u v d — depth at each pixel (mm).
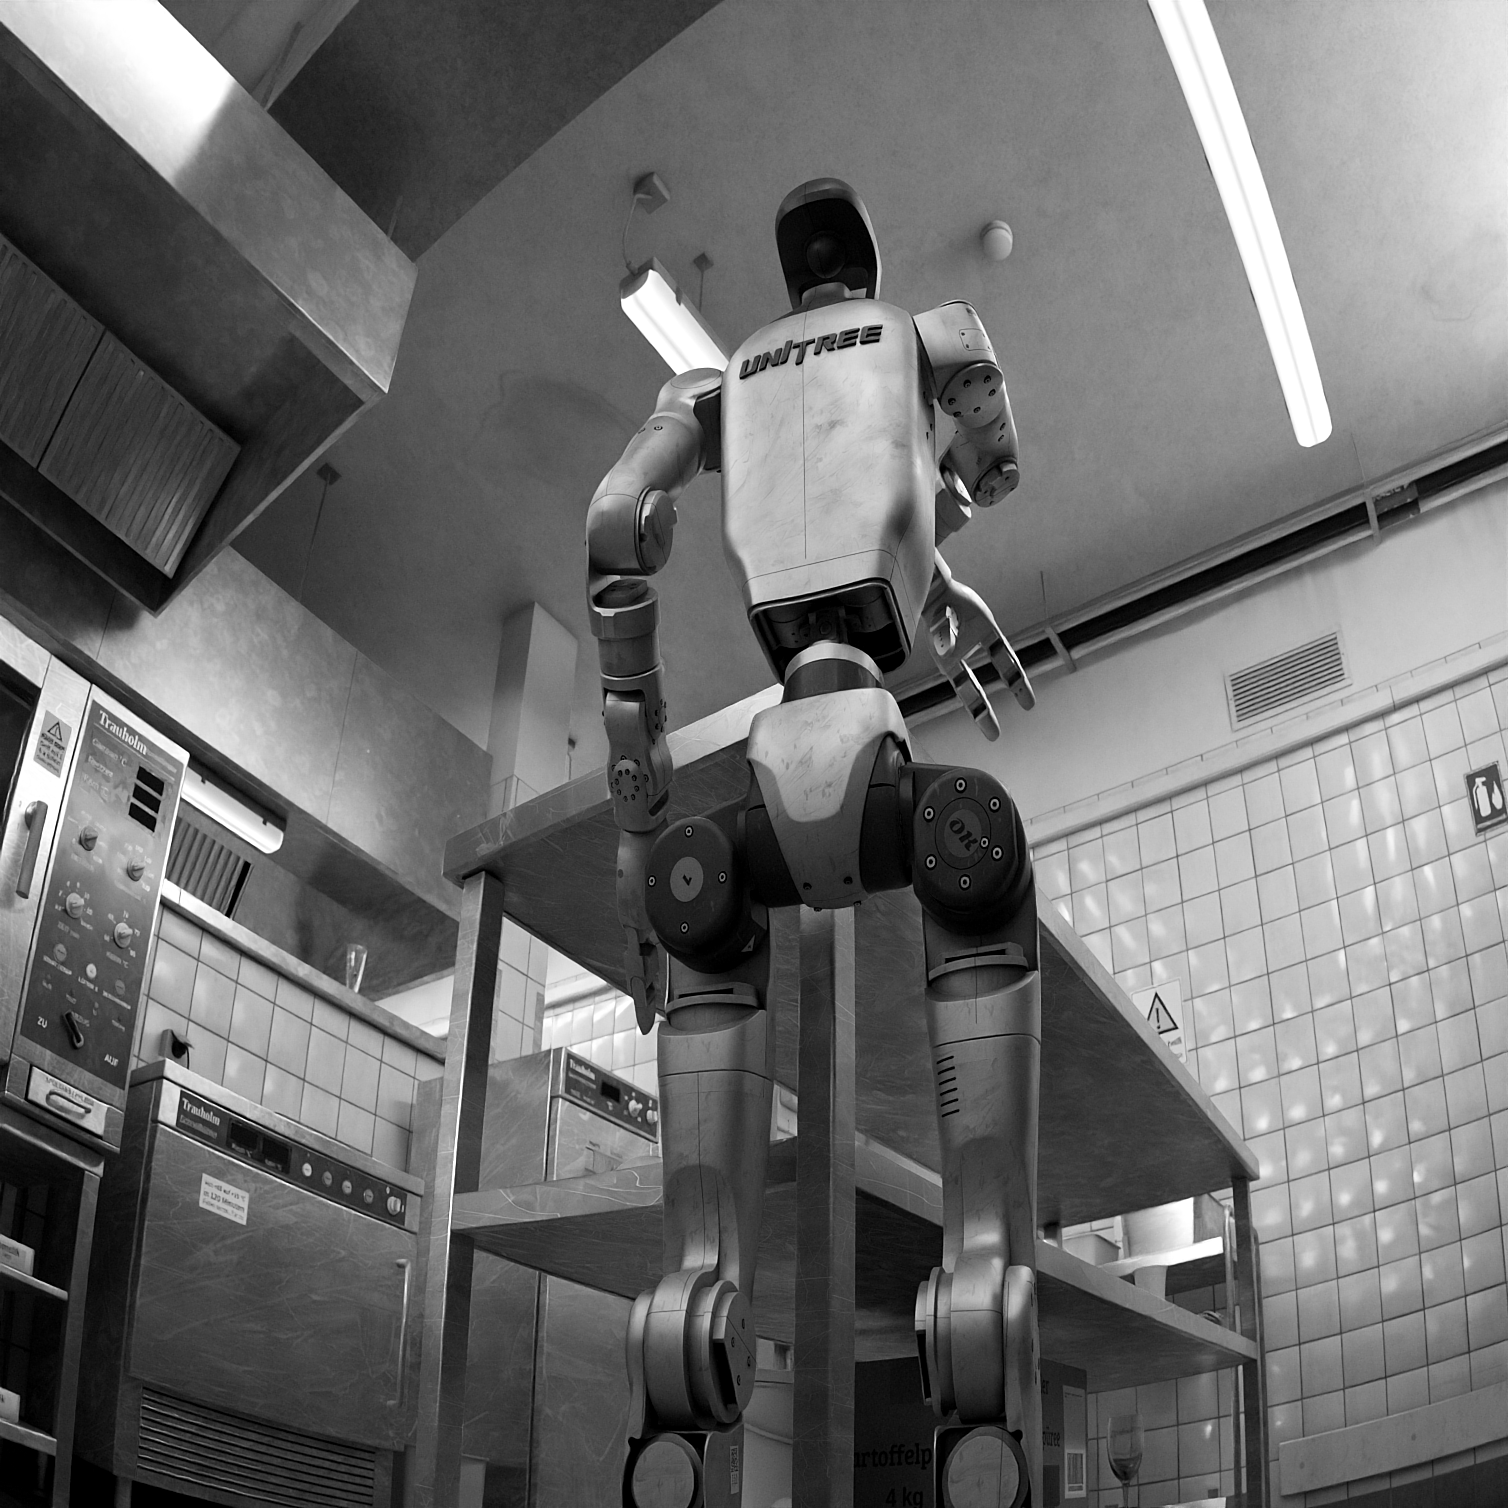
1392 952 3548
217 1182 2270
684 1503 750
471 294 3651
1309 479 4115
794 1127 7581
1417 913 3531
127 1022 2125
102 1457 1926
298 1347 2335
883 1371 1516
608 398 4007
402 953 5026
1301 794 3964
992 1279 741
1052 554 4541
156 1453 1986
